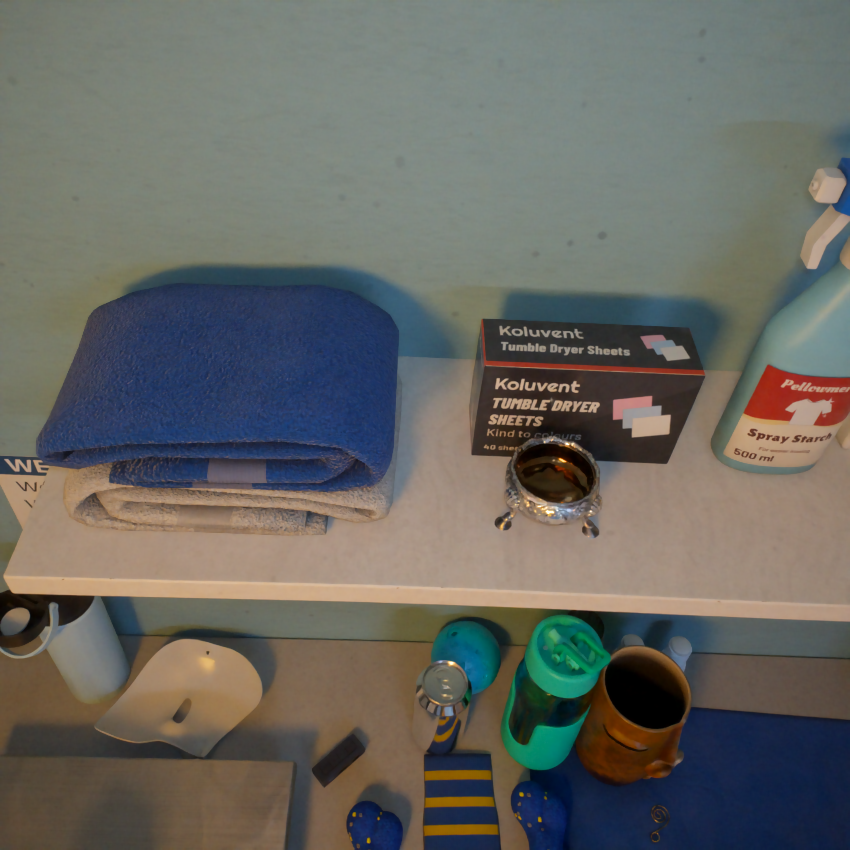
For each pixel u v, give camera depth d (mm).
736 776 1008
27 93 555
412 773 986
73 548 568
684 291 675
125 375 541
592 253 647
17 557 561
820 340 556
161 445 521
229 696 1028
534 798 937
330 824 942
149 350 558
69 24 522
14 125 572
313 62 539
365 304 618
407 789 973
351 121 568
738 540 608
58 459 526
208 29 524
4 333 709
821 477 657
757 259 652
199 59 538
